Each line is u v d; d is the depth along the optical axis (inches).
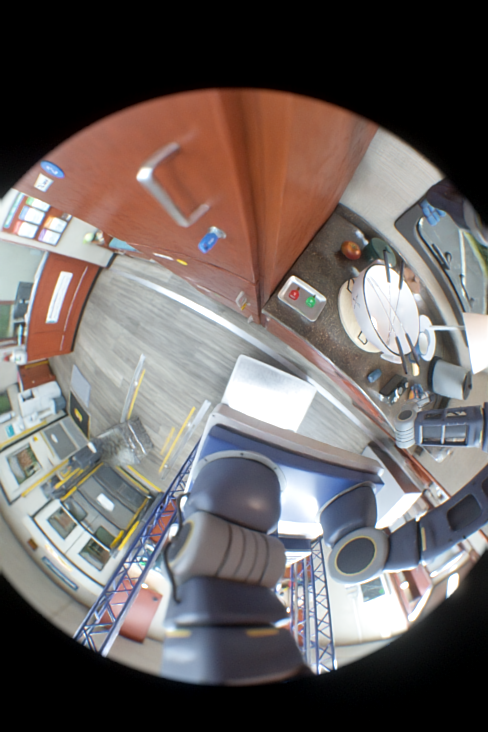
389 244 9.23
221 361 55.61
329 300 15.77
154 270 50.69
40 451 41.75
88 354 63.98
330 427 55.33
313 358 34.65
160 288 52.25
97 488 60.60
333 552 5.74
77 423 79.16
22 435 33.73
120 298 55.03
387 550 2.80
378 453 47.84
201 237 7.27
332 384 51.99
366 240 11.62
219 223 4.98
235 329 52.64
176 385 59.70
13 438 25.36
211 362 56.13
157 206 4.00
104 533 37.67
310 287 15.25
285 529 13.45
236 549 4.16
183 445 65.26
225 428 11.26
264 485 8.30
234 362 55.12
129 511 63.67
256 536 5.38
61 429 66.69
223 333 53.49
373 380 16.26
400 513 24.06
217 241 7.19
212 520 5.35
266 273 10.75
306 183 2.26
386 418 17.50
